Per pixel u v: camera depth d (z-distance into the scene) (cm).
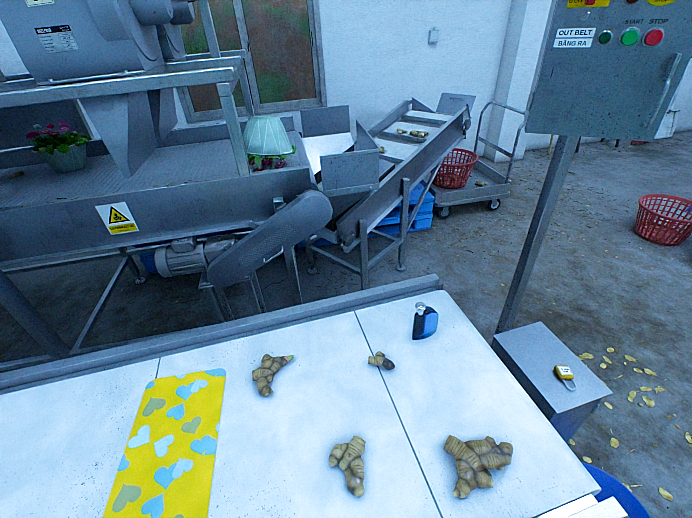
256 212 135.6
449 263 238.0
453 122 219.1
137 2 99.6
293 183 131.5
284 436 75.4
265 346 96.9
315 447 73.1
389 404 80.2
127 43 99.2
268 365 88.3
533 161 382.3
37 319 140.7
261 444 74.2
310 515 62.8
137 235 130.9
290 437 75.2
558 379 90.7
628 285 208.6
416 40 317.2
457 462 66.6
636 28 60.5
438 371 86.7
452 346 92.9
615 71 65.9
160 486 68.0
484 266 232.9
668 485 120.6
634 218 271.8
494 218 284.5
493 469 67.3
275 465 70.5
